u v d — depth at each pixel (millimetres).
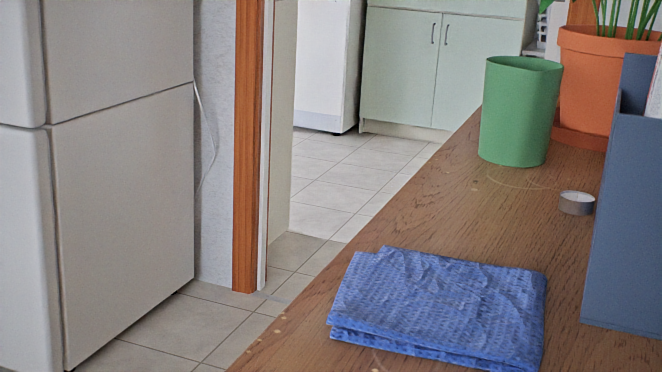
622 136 540
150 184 2028
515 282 625
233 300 2298
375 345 536
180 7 2019
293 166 3592
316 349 534
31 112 1565
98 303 1898
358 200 3197
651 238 553
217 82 2180
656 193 543
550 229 778
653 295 564
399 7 3950
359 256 667
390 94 4085
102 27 1730
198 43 2166
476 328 551
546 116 962
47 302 1714
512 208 832
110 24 1755
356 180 3446
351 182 3416
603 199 558
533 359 517
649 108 742
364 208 3110
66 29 1619
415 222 776
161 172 2069
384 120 4141
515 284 621
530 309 581
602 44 1035
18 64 1535
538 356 524
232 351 2027
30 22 1517
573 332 577
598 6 1733
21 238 1674
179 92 2086
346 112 4105
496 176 938
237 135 2189
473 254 707
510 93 948
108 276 1918
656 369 534
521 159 973
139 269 2048
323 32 3971
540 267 687
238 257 2313
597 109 1077
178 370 1929
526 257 707
